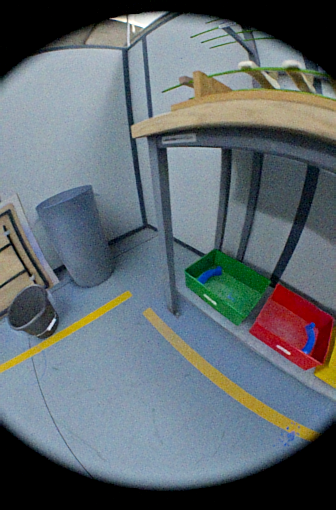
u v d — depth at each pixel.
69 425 0.301
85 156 0.946
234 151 0.632
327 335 0.334
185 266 1.166
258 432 0.259
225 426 0.331
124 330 0.776
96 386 0.508
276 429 0.237
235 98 0.167
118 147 1.081
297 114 0.092
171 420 0.388
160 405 0.451
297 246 0.596
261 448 0.179
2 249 0.664
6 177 0.593
